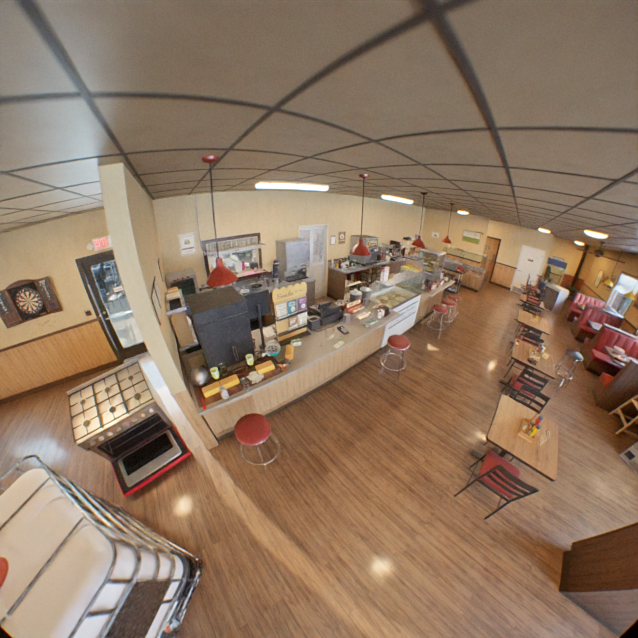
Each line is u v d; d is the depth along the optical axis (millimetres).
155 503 1297
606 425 1482
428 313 4923
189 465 1763
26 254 1549
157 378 2912
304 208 4534
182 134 667
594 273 4796
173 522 1188
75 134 370
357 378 3185
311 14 189
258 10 173
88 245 2146
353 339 2593
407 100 467
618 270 3208
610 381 1706
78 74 179
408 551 1069
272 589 847
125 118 408
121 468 1384
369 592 821
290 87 442
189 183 1927
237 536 1202
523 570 670
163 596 503
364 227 5990
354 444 2164
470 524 1150
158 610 438
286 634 576
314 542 1209
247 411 2235
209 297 1974
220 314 1821
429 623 564
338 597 805
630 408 1354
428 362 3443
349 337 2633
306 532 1290
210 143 856
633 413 1308
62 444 1464
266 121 685
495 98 327
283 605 748
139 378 1777
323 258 5593
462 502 1359
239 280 4228
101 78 218
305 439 2236
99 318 2615
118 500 1197
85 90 226
